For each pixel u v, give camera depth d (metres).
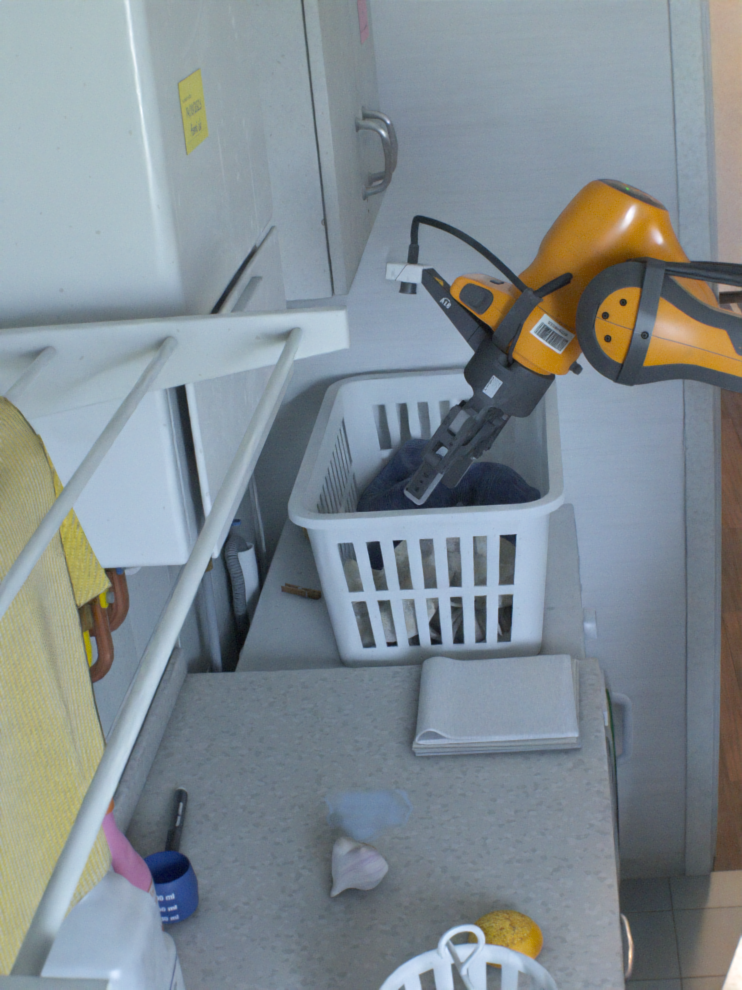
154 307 0.977
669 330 1.191
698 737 2.794
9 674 0.734
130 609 1.874
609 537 2.659
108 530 1.046
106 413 1.010
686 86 2.321
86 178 0.946
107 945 1.206
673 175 2.393
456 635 2.144
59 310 0.983
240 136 1.201
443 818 1.702
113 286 0.974
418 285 2.505
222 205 1.120
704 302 1.206
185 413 1.058
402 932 1.522
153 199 0.950
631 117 2.362
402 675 2.011
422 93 2.376
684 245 2.425
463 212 2.449
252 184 1.244
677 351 1.195
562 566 2.373
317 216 1.795
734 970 1.680
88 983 0.360
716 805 2.925
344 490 2.392
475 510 1.970
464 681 1.942
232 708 1.972
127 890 1.267
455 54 2.346
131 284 0.972
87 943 1.206
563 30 2.316
